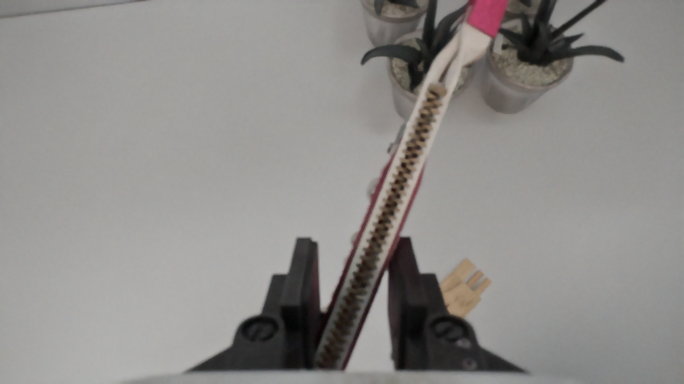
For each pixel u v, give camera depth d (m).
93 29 0.663
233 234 0.549
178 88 0.625
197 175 0.577
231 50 0.649
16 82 0.629
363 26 0.664
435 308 0.123
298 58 0.643
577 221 0.554
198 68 0.637
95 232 0.550
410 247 0.139
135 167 0.582
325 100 0.618
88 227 0.552
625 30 0.660
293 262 0.132
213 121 0.606
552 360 0.496
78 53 0.647
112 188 0.571
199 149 0.591
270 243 0.545
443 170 0.579
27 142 0.595
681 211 0.558
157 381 0.074
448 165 0.582
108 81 0.630
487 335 0.505
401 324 0.116
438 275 0.530
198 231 0.550
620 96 0.619
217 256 0.539
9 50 0.649
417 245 0.543
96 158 0.586
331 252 0.540
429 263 0.535
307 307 0.115
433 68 0.131
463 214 0.558
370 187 0.150
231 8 0.677
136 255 0.539
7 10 0.662
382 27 0.593
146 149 0.591
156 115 0.610
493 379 0.073
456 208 0.560
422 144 0.129
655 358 0.496
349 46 0.651
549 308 0.516
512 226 0.552
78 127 0.603
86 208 0.561
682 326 0.509
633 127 0.602
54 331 0.508
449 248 0.542
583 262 0.535
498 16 0.140
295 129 0.601
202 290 0.524
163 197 0.566
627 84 0.626
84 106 0.615
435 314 0.112
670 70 0.635
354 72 0.634
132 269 0.533
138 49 0.650
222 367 0.104
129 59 0.643
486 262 0.536
